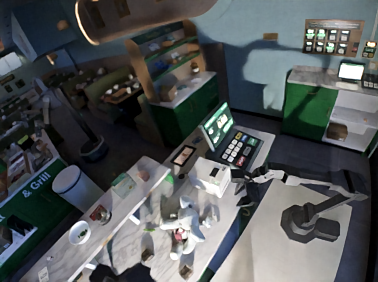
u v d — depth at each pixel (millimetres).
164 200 922
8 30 4282
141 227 821
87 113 4519
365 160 1587
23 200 1410
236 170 587
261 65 2068
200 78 2216
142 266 295
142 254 687
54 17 3855
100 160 2706
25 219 1444
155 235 775
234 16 1843
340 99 1684
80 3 3328
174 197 924
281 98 2194
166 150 2527
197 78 2238
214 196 875
